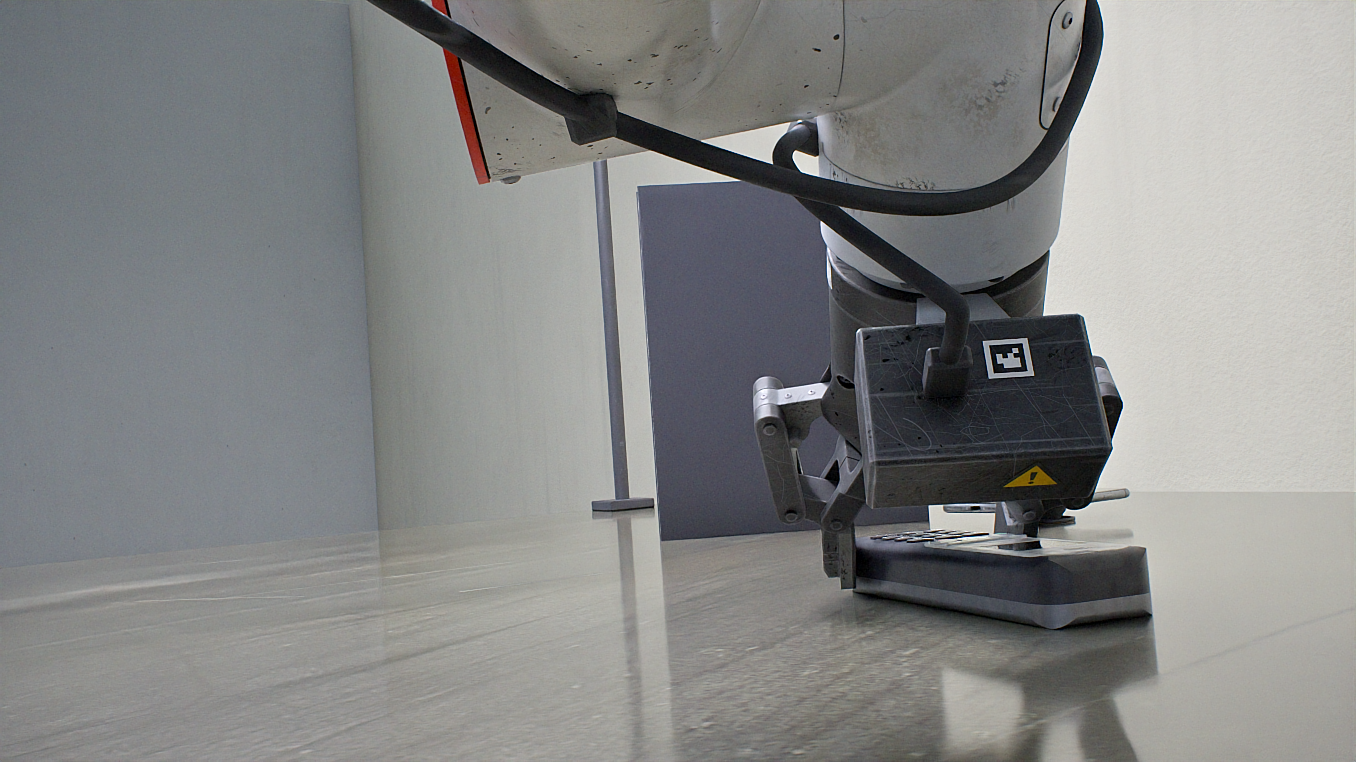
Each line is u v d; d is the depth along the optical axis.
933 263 0.355
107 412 3.889
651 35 0.234
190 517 3.983
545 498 2.774
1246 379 1.122
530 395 2.839
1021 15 0.307
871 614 0.443
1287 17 1.075
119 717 0.349
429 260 3.571
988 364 0.328
